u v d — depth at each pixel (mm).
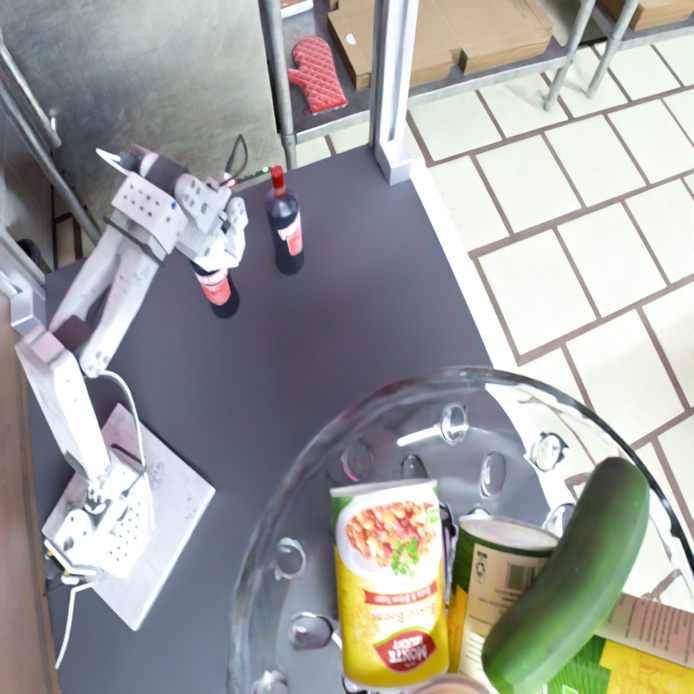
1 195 1254
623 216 1535
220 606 500
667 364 1350
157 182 359
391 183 676
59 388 315
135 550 495
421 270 632
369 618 270
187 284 635
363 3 1481
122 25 915
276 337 605
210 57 1059
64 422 347
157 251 362
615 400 1318
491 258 1485
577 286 1445
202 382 588
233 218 449
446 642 283
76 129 1058
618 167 1608
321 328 608
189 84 1094
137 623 483
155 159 365
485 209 1549
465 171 1604
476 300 619
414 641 264
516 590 272
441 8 1467
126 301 347
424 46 1401
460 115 1694
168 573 508
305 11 1562
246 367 593
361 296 622
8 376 551
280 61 1148
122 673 476
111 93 1026
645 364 1352
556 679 261
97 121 1067
